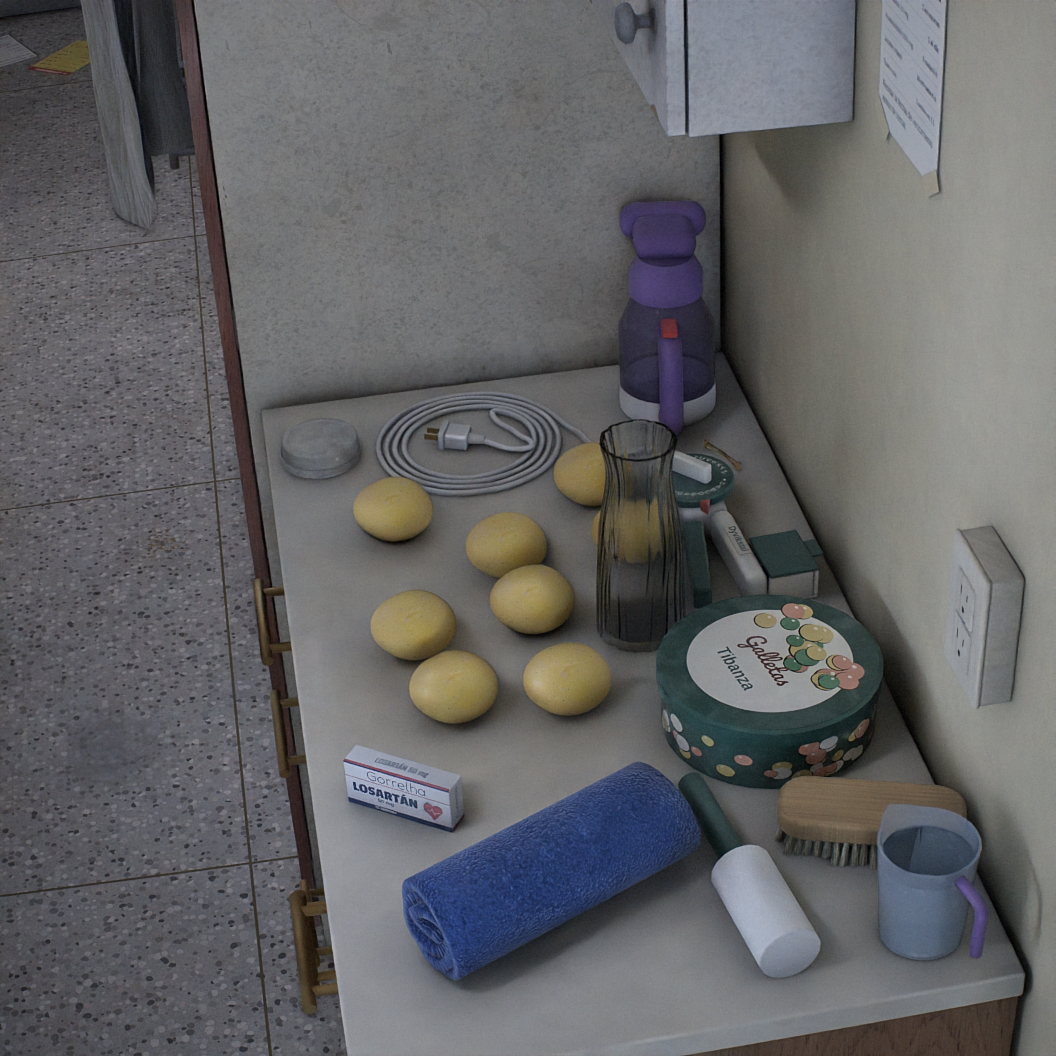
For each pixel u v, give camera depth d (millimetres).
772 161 2045
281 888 2924
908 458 1738
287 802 3071
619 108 2190
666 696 1778
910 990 1569
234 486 3767
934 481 1676
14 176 4921
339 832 1748
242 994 2762
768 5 1680
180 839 3016
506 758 1815
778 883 1608
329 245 2225
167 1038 2702
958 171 1511
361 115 2148
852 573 1965
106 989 2777
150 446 3893
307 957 1765
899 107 1618
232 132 2135
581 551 2059
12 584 3554
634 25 1701
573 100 2176
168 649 3385
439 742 1836
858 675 1776
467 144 2185
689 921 1643
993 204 1449
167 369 4123
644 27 1715
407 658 1911
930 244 1601
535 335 2326
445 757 1820
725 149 2236
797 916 1577
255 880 2940
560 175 2222
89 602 3501
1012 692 1552
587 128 2197
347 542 2091
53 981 2793
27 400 4056
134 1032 2712
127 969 2807
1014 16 1352
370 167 2182
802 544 1989
